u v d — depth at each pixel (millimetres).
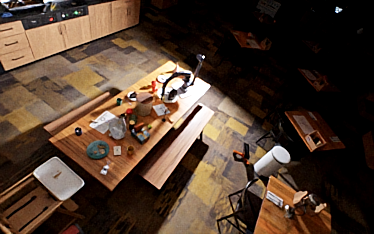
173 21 6429
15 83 3274
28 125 2878
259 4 9046
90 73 3896
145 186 2780
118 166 2111
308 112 3808
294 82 5041
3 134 2701
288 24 9808
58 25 3578
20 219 1731
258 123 4329
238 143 3788
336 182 3841
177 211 2683
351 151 4605
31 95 3212
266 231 2102
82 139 2194
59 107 3213
